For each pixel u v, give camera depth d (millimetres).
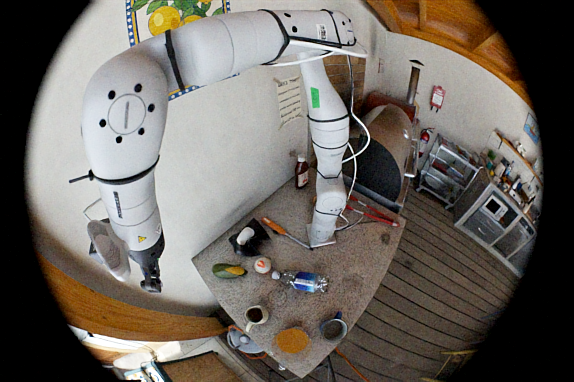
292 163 908
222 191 613
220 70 106
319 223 549
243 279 553
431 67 1076
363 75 1082
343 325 356
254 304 475
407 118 974
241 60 113
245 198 738
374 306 959
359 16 695
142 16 123
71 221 142
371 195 824
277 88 577
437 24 617
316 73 264
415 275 1051
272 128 667
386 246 588
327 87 279
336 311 429
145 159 90
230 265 551
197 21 71
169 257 509
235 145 565
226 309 453
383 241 609
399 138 723
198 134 436
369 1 524
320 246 642
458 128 1177
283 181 921
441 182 1701
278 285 532
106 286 247
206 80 109
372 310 935
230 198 663
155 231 142
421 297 854
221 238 697
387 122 782
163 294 527
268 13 102
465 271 781
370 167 727
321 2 447
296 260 606
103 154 54
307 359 295
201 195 540
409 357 416
